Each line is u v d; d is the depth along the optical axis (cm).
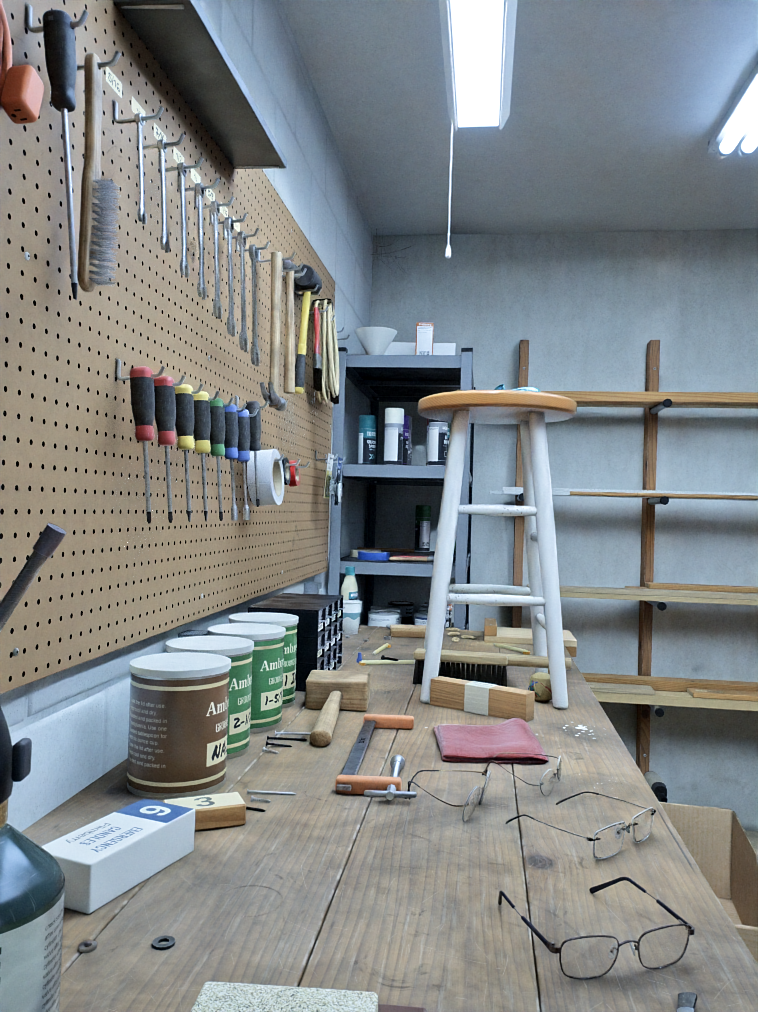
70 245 87.9
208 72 125.1
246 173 168.2
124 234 113.2
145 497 122.2
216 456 141.0
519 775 118.6
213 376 151.0
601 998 65.1
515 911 78.5
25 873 45.9
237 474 167.2
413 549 336.4
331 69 228.6
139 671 106.4
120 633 115.2
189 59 121.7
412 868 87.0
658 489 348.5
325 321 226.6
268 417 189.7
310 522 238.8
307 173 232.5
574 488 352.7
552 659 160.1
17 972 44.2
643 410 349.5
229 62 123.6
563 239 354.1
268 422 189.8
